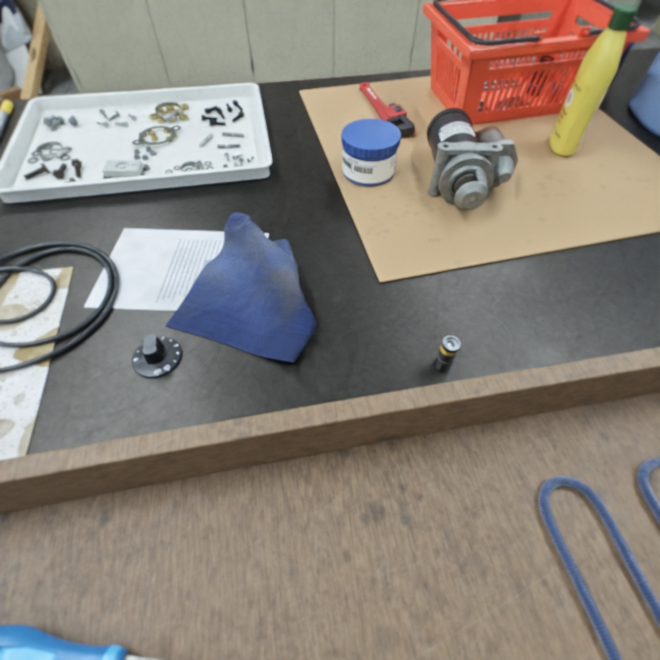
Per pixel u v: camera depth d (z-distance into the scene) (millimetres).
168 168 797
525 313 597
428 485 356
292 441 339
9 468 303
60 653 276
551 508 346
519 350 559
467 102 849
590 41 783
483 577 317
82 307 599
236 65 2495
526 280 635
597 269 649
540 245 676
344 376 534
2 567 320
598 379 356
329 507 345
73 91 2678
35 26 2491
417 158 823
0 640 277
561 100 951
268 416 328
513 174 791
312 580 315
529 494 352
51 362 544
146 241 682
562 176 788
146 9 2221
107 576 316
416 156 827
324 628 298
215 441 316
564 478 353
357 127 747
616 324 586
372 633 296
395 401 336
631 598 310
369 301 609
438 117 772
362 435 357
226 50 2427
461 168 680
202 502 347
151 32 2300
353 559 323
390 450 374
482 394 340
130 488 351
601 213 723
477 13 908
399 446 376
